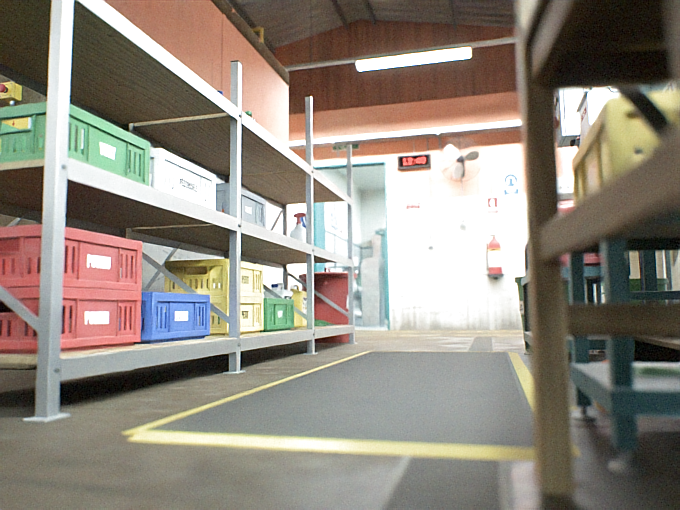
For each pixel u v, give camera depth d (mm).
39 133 1480
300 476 828
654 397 821
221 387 1829
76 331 1515
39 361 1302
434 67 11558
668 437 1040
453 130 6782
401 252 7039
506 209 6763
